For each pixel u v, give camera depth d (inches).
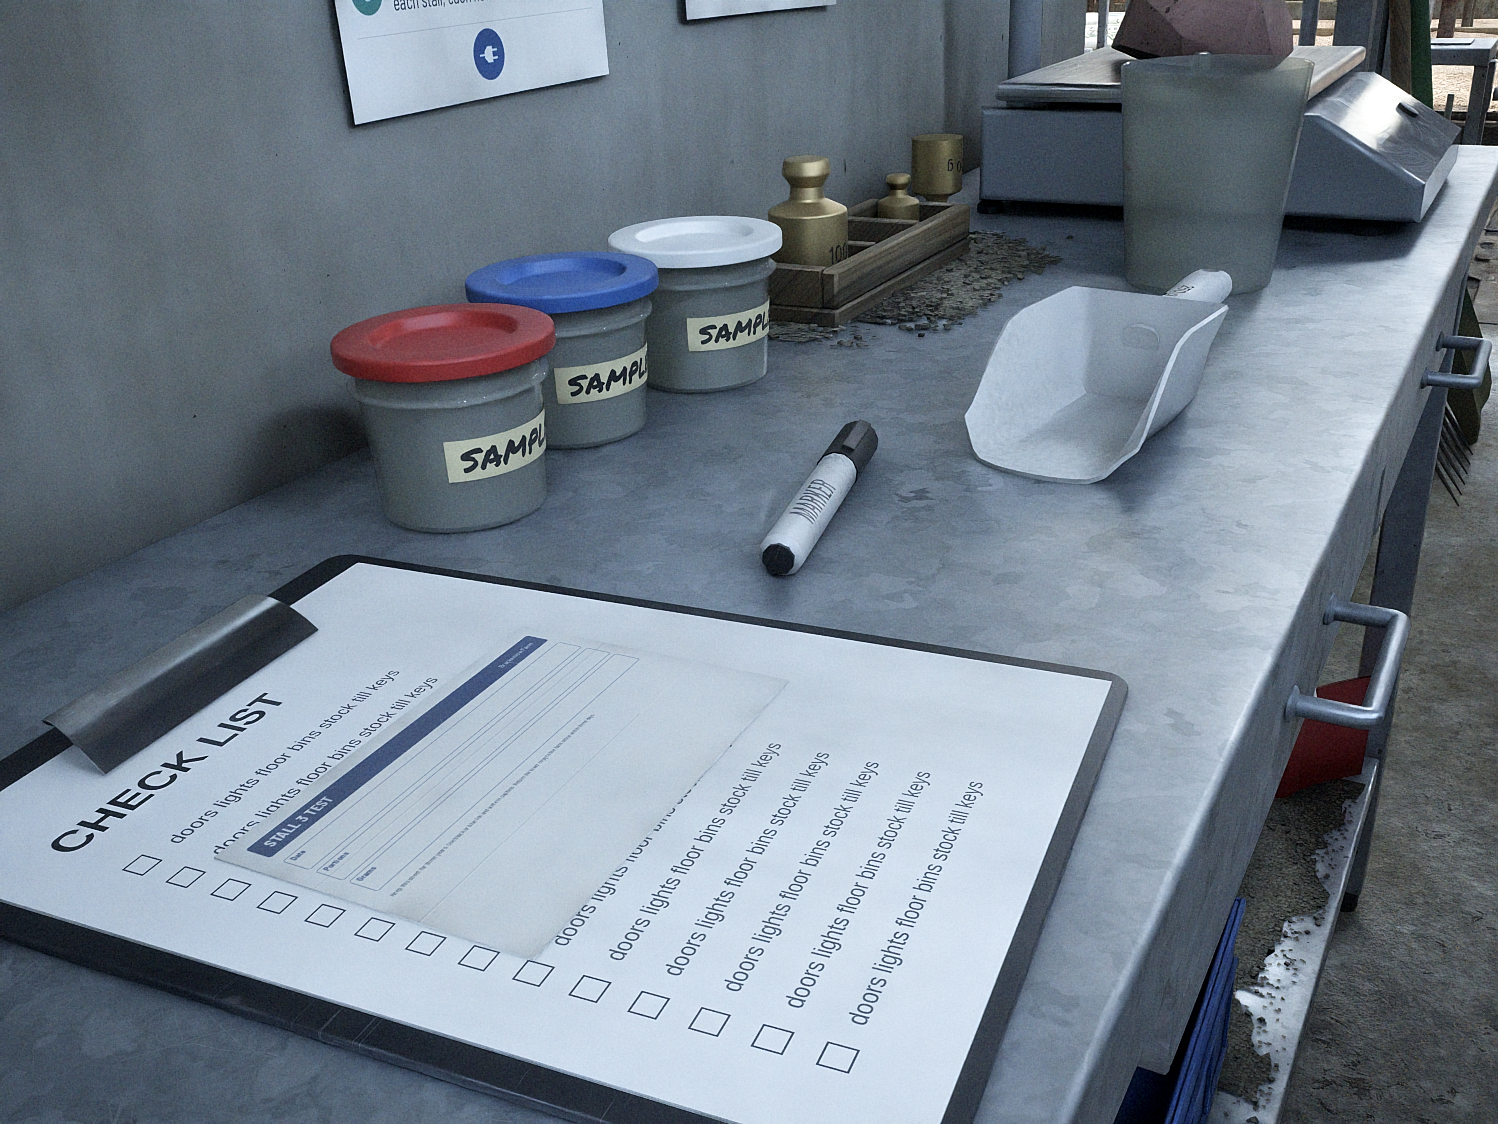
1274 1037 47.72
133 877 15.06
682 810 15.74
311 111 25.46
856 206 40.54
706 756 16.67
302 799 16.22
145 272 23.02
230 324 24.69
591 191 33.15
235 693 18.62
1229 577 20.85
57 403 22.04
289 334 25.89
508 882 14.65
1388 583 59.40
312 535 23.85
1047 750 16.51
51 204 21.39
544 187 31.61
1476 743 78.96
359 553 23.07
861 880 14.46
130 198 22.55
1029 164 44.12
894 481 24.91
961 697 17.70
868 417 28.09
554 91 31.34
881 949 13.49
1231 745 16.79
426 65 27.49
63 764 17.20
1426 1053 58.28
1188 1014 21.88
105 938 14.24
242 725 17.86
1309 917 53.18
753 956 13.48
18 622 21.28
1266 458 25.12
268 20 24.30
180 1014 13.36
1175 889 14.51
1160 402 25.34
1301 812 59.13
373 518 24.42
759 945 13.62
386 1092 12.35
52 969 14.03
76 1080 12.65
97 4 21.49
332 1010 13.14
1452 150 45.60
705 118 36.92
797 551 21.32
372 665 19.16
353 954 13.77
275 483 26.21
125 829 15.88
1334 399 27.84
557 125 31.64
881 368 31.03
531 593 21.00
